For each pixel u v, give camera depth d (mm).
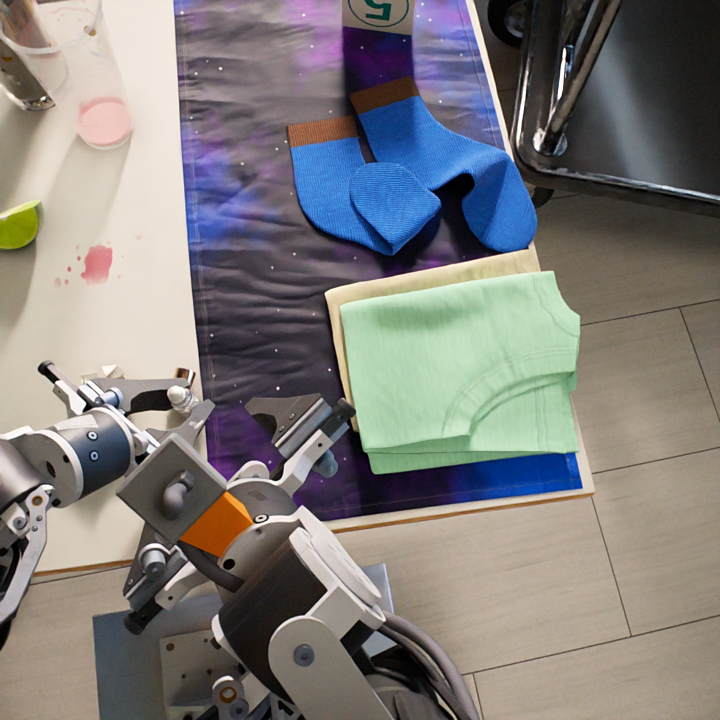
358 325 653
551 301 667
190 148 738
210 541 330
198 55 776
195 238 705
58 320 677
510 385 642
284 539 345
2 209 716
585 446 1387
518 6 1593
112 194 721
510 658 1264
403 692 313
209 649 823
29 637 1274
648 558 1319
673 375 1433
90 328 675
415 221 694
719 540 1329
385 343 651
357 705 278
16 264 696
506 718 1232
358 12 764
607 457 1380
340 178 723
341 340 661
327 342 670
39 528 417
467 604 1294
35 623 1282
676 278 1502
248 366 662
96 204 718
